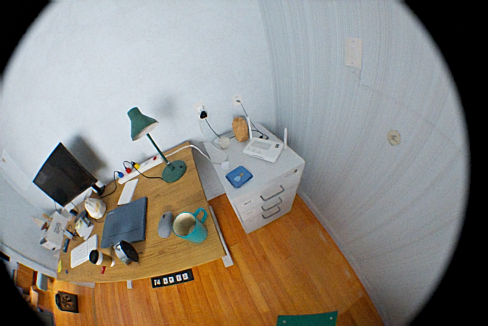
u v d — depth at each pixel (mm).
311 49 398
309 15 275
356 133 416
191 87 679
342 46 265
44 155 427
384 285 266
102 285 805
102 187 766
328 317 398
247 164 694
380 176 350
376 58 179
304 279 680
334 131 538
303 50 439
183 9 366
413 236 173
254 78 759
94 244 435
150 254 395
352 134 439
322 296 539
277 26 455
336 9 168
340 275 590
